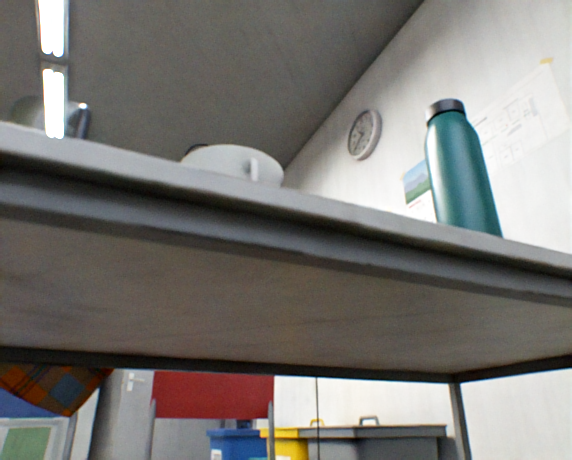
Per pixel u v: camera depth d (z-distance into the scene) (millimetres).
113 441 3966
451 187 544
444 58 2021
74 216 263
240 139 3310
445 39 2039
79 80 2753
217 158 437
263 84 2791
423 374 1163
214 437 2741
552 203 1390
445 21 2063
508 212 1540
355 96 2760
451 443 1579
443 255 383
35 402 815
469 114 1806
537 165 1466
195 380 1498
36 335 704
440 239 367
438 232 370
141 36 2451
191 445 3841
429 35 2160
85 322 621
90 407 3572
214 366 940
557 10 1505
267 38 2468
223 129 3201
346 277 449
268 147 3403
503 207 1564
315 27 2403
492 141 1666
